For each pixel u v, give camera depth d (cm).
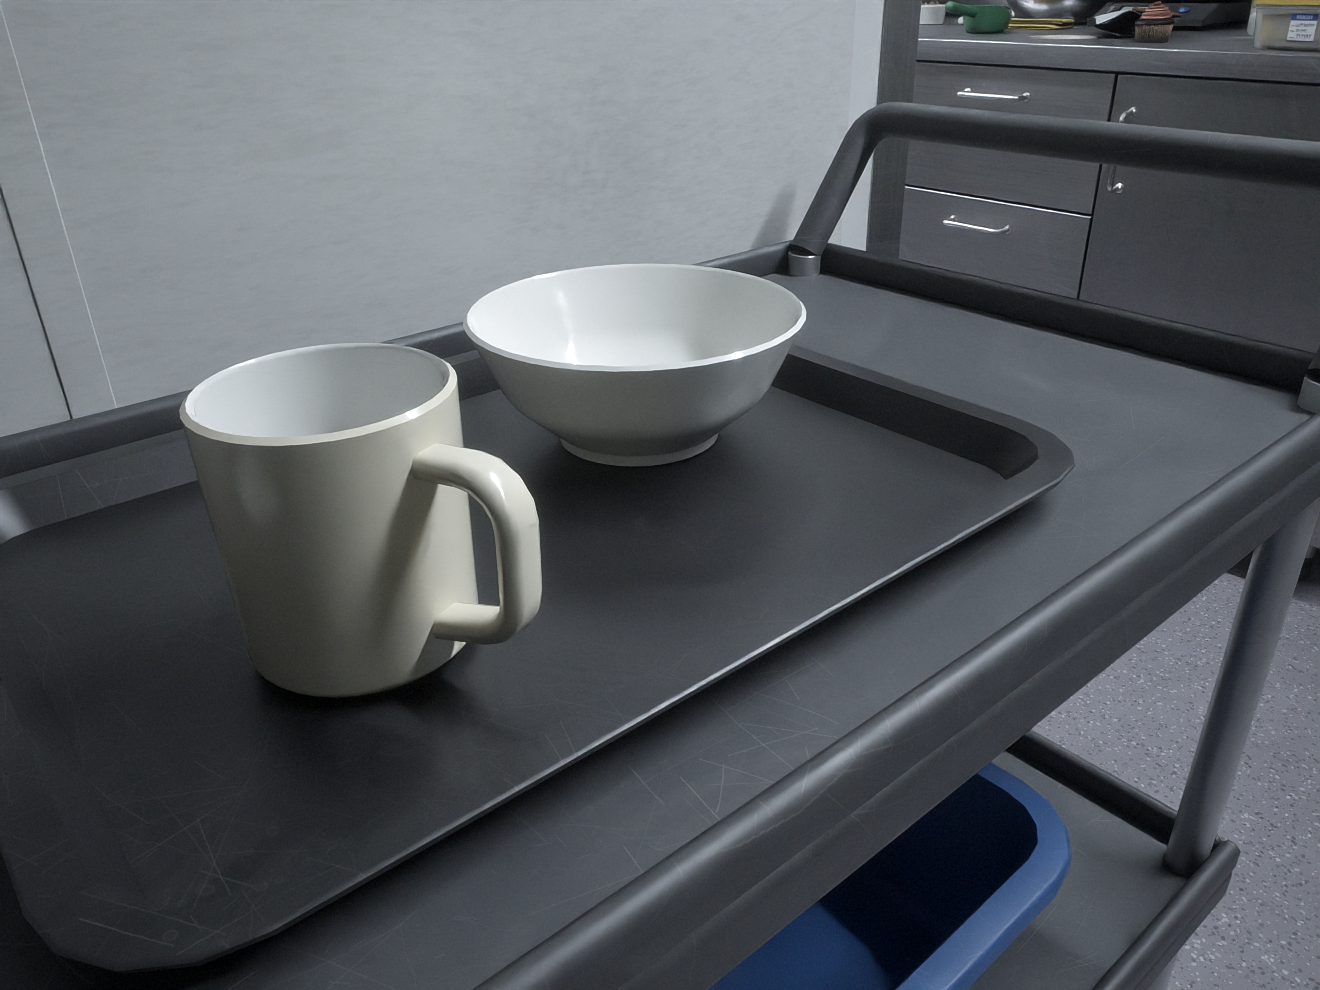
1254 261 167.6
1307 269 162.0
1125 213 181.4
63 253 49.6
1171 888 65.7
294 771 29.5
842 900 65.0
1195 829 64.7
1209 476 45.6
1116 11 211.4
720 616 36.1
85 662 34.5
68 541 41.9
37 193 48.0
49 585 38.9
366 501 29.0
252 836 27.3
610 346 54.1
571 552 40.3
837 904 64.8
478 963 24.1
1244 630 58.1
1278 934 120.2
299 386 34.5
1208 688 160.7
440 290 63.8
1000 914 49.9
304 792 28.8
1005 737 33.2
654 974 24.1
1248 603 57.5
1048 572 38.8
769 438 49.5
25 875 24.2
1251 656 58.3
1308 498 47.4
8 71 45.7
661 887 23.5
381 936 24.8
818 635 35.5
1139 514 42.6
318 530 28.9
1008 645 31.6
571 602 37.1
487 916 25.2
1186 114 168.5
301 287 57.9
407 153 59.3
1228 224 168.8
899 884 64.6
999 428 46.2
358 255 59.5
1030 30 214.3
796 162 80.5
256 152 53.9
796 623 32.7
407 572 30.7
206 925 22.8
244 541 29.5
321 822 27.7
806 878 27.4
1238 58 159.2
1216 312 174.7
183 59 50.2
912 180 213.4
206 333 55.4
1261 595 56.7
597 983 22.5
